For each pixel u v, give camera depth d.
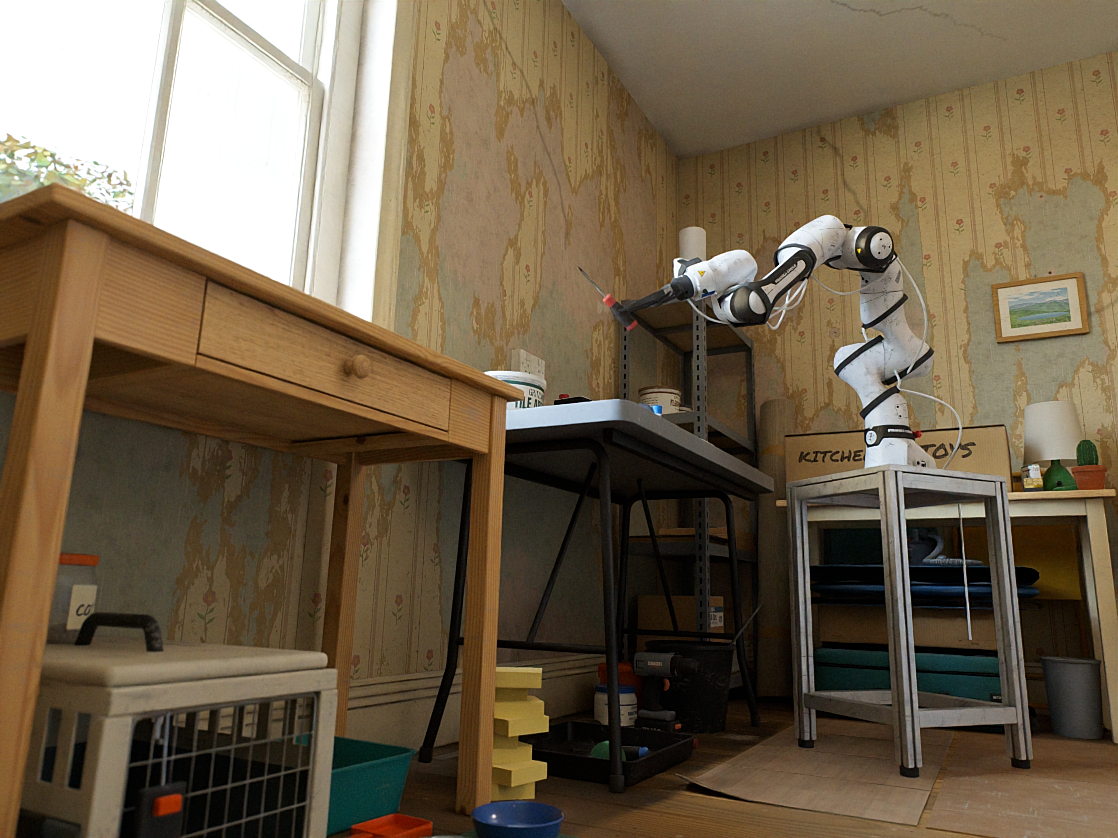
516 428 1.738
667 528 3.245
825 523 3.131
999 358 3.137
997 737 2.325
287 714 0.961
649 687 2.217
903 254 3.398
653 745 1.981
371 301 1.891
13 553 0.761
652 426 1.730
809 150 3.702
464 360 2.227
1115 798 1.610
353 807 1.273
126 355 1.008
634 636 3.080
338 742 1.503
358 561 1.660
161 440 1.395
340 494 1.668
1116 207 3.045
